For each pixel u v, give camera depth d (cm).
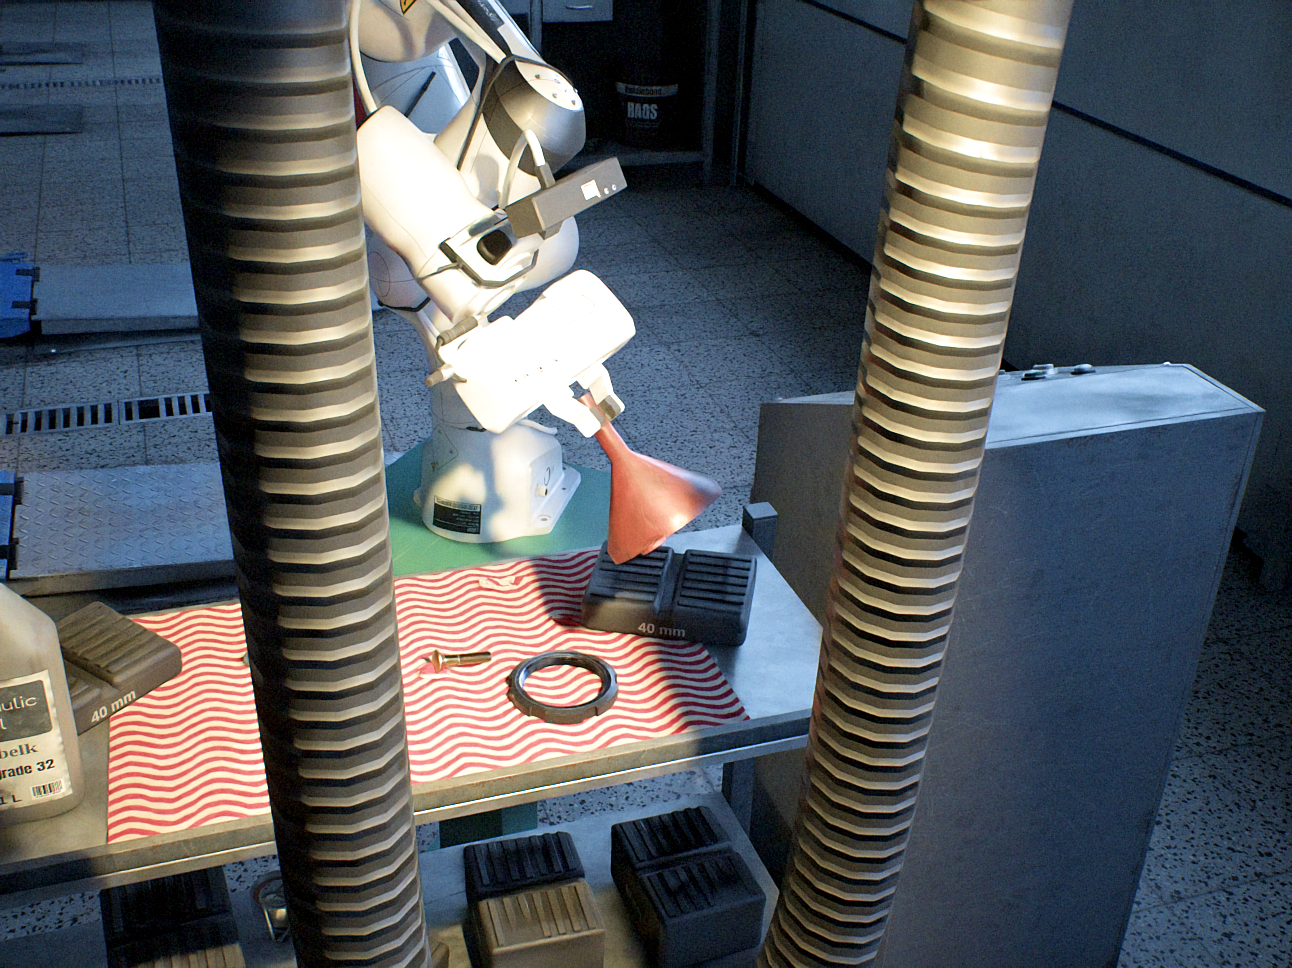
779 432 180.1
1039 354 393.3
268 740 76.2
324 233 62.3
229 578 304.8
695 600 135.8
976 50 70.3
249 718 123.7
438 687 128.5
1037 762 174.6
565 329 119.2
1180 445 157.6
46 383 388.7
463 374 111.3
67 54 742.4
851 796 92.5
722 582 138.4
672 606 134.8
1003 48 70.0
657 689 129.4
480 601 141.2
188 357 407.2
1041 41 70.4
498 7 126.8
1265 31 300.1
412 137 116.3
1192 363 334.8
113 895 140.1
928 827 173.5
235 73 57.8
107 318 410.0
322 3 58.5
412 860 82.6
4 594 104.6
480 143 119.1
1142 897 230.6
